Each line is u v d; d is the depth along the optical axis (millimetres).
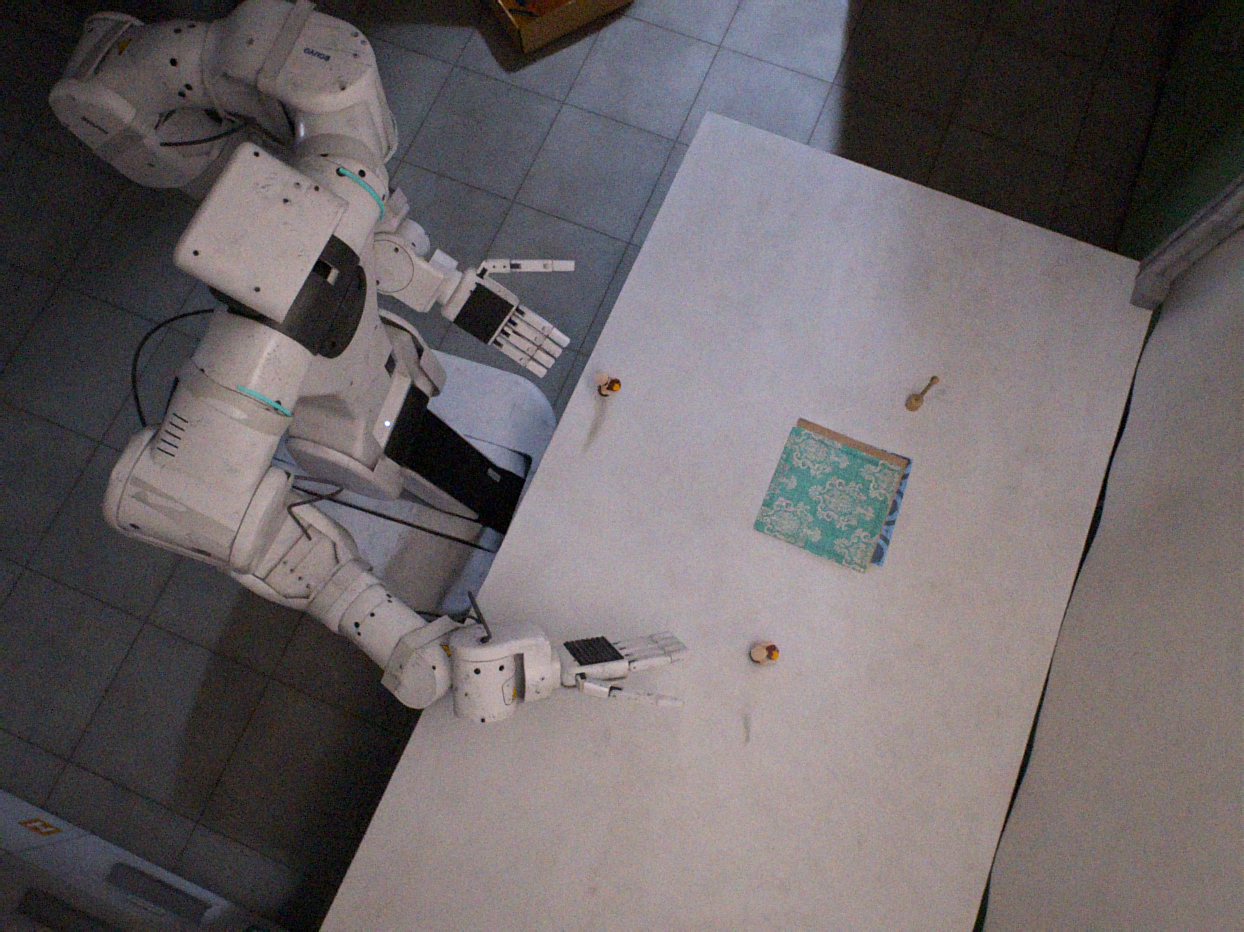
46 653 1922
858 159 2234
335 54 838
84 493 2022
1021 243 1364
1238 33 1812
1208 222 1172
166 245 2197
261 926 1653
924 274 1352
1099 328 1322
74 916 1341
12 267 2187
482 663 975
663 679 1190
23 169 2265
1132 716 955
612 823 1141
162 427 778
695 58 2327
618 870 1126
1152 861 816
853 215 1382
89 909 1443
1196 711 850
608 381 1261
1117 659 1026
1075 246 1361
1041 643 1196
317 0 2399
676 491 1263
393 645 1025
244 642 1922
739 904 1112
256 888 1785
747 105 2284
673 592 1223
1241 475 939
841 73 2307
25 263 2189
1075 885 923
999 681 1183
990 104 2273
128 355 2116
